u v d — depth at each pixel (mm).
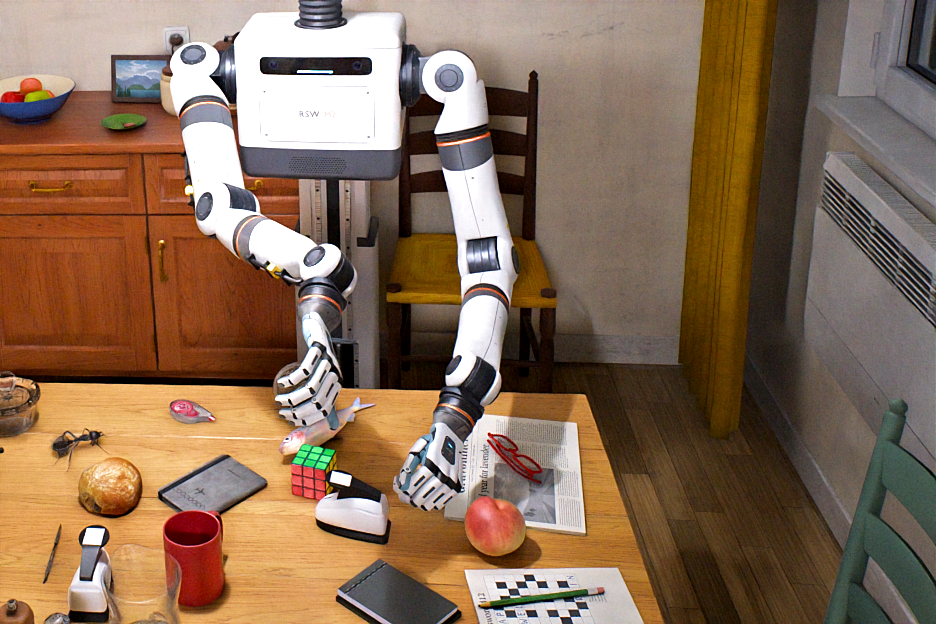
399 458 1996
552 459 1962
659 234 3549
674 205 3515
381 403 2153
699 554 2876
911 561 1717
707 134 3216
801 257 3111
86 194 3231
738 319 3050
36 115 3301
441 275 3296
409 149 3493
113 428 2127
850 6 2795
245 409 2159
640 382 3581
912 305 2298
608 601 1661
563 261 3614
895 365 2367
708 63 3156
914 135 2600
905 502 1752
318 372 1564
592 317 3660
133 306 3313
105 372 3417
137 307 3313
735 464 3192
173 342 3333
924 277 2258
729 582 2785
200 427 2113
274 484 1948
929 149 2522
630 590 1685
